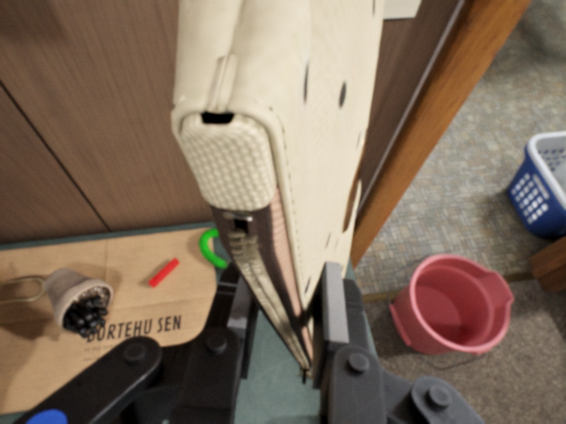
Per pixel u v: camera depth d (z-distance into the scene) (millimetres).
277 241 62
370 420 79
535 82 2044
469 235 1542
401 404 88
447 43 339
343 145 96
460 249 1507
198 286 504
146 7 273
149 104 352
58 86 320
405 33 326
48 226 509
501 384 1257
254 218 56
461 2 312
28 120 350
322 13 62
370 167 503
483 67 365
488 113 1906
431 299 1382
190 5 51
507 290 1154
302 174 63
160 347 90
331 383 87
